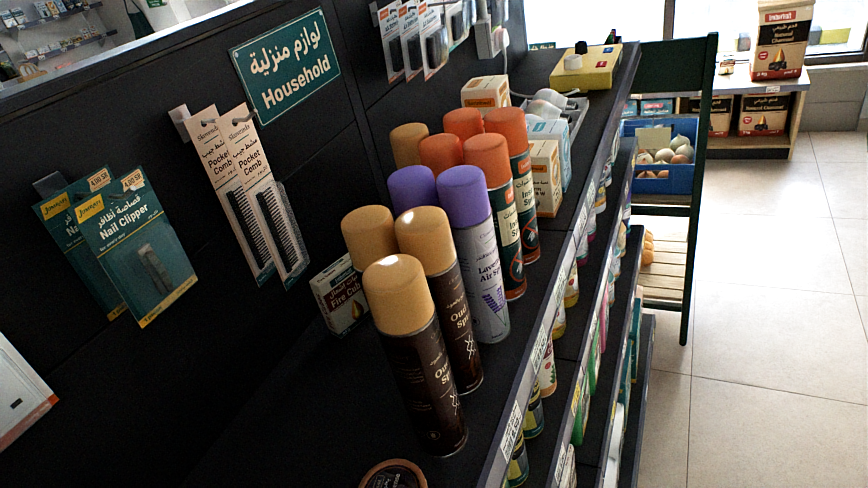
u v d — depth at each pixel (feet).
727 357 6.917
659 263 7.511
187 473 1.982
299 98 2.371
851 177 9.531
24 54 15.061
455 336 1.829
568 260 2.652
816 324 7.068
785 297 7.553
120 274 1.452
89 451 1.643
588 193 3.058
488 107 2.618
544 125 2.987
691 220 6.049
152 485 1.852
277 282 2.342
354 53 2.739
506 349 2.155
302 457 1.927
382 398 2.077
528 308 2.327
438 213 1.652
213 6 15.209
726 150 10.763
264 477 1.891
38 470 1.516
